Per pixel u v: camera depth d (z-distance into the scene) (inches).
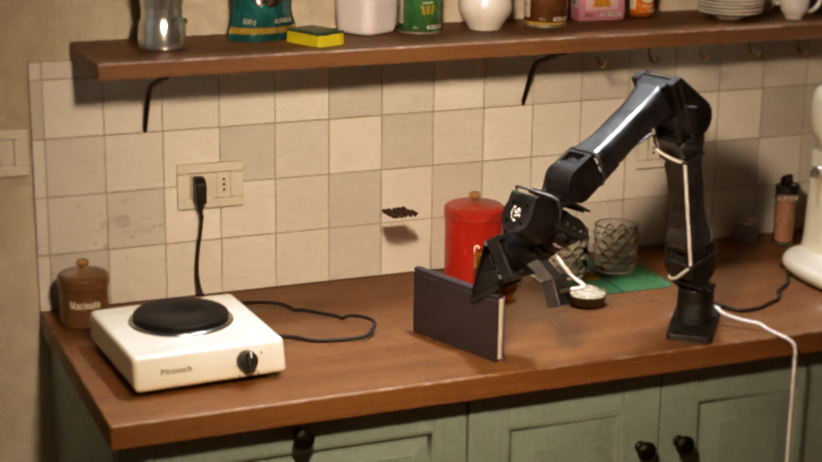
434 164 122.73
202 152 115.86
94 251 114.79
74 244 114.14
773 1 126.85
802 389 115.82
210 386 101.78
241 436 100.72
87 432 105.74
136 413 97.55
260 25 111.28
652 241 131.53
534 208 99.85
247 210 118.20
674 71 128.31
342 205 120.83
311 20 116.90
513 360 106.75
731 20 122.98
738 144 132.21
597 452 110.84
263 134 117.19
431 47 111.29
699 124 107.02
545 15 118.53
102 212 114.29
